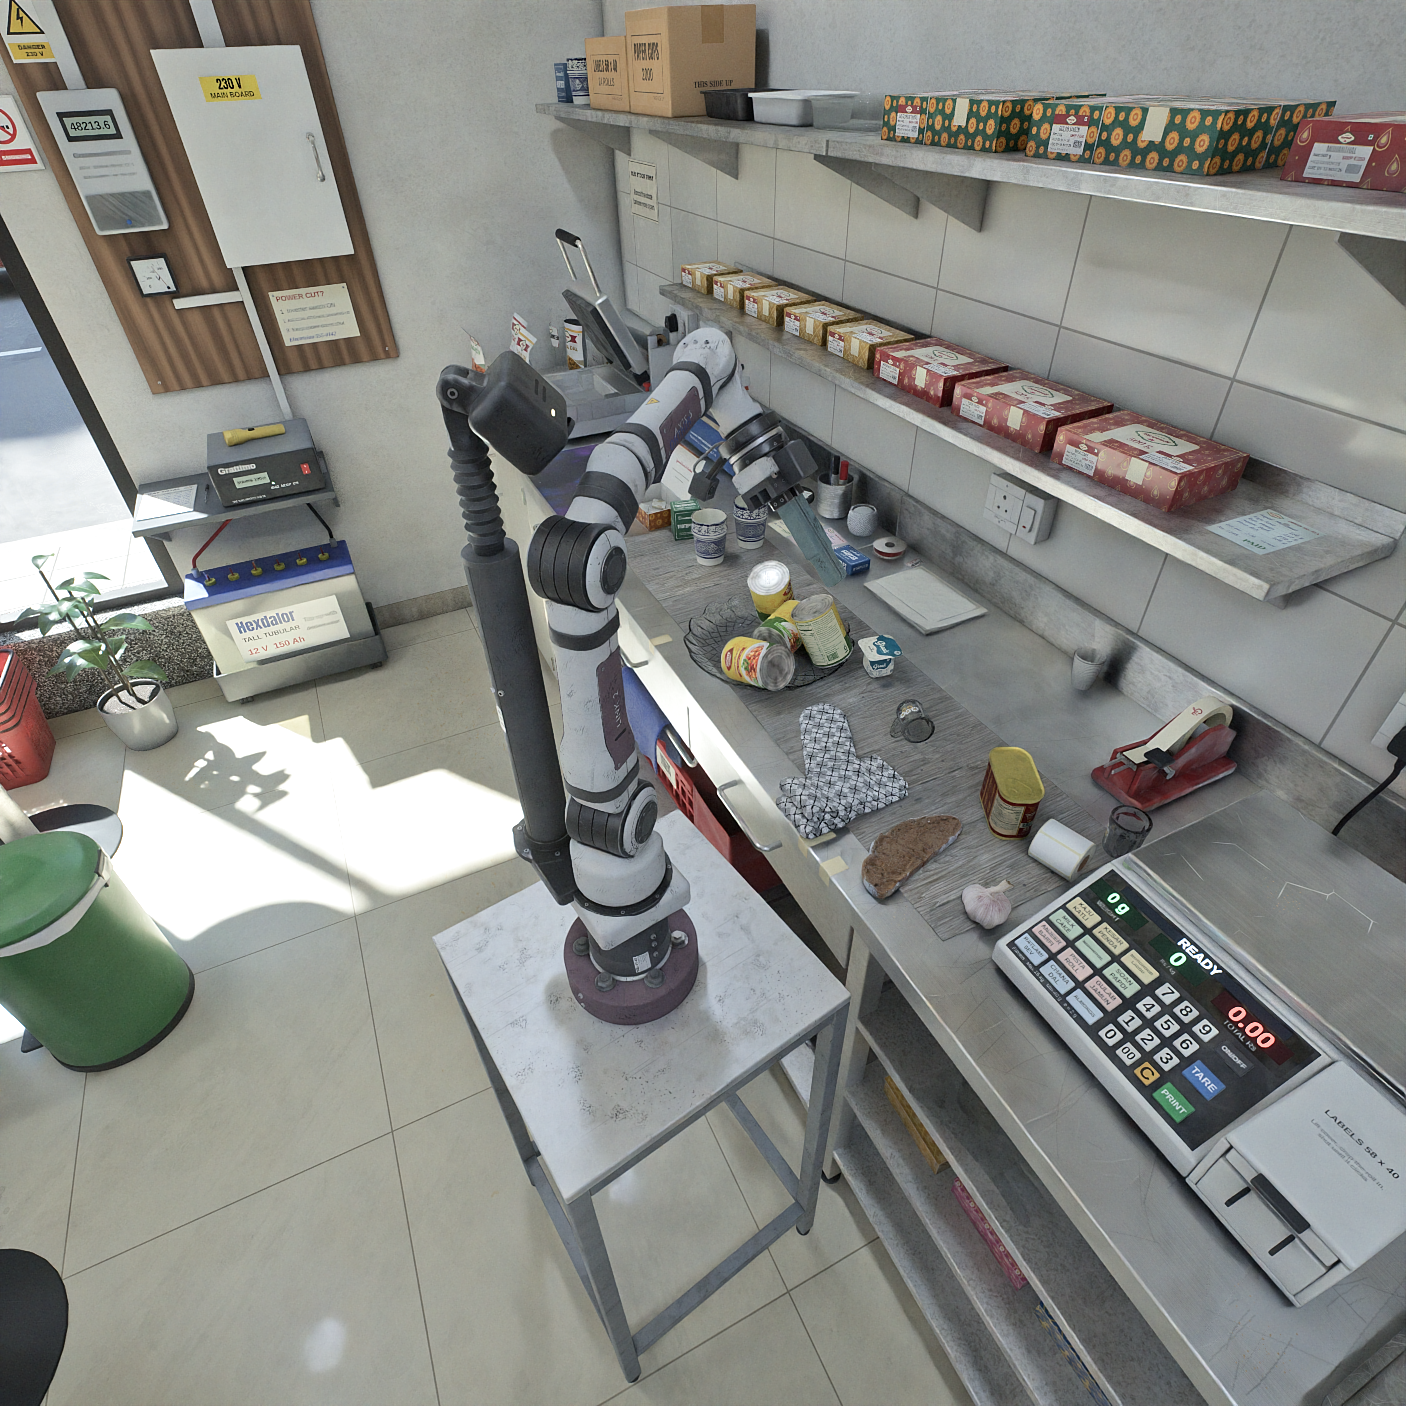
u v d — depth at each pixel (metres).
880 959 1.002
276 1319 1.438
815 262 1.781
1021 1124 0.818
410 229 2.465
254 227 2.200
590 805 0.808
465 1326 1.422
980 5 1.229
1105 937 0.888
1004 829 1.091
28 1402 1.353
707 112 1.669
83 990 1.665
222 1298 1.465
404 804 2.419
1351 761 1.053
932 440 1.605
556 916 1.112
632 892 0.878
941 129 1.092
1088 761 1.220
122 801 2.466
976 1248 1.147
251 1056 1.820
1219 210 0.765
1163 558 1.215
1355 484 0.956
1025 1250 0.955
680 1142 1.649
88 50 1.962
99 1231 1.556
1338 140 0.727
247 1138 1.682
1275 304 0.977
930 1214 1.182
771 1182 1.586
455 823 2.353
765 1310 1.427
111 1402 1.356
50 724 2.767
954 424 1.251
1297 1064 0.762
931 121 1.104
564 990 1.024
